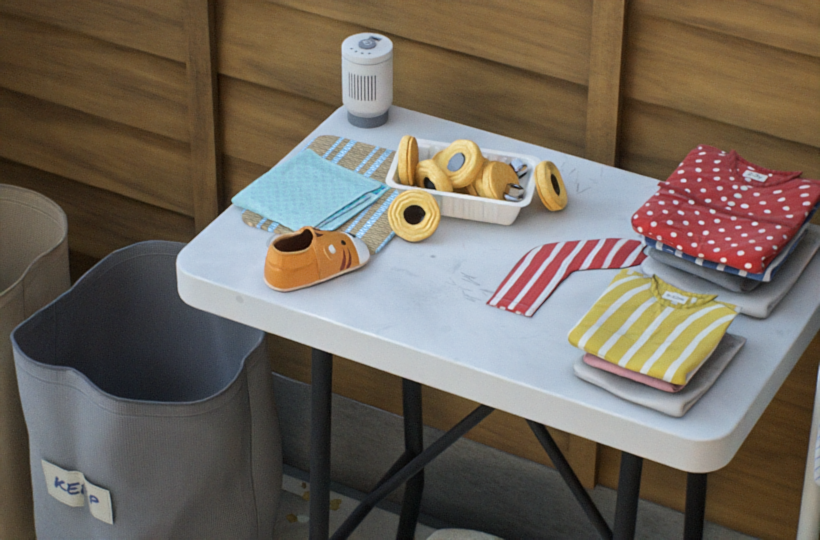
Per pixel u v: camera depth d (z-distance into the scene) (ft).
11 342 10.156
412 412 9.974
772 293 8.414
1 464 10.351
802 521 8.554
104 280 10.259
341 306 8.455
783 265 8.595
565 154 9.317
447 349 8.241
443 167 8.921
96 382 10.516
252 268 8.653
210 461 9.653
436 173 8.826
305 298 8.496
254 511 10.072
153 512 9.707
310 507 9.395
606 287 8.557
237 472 9.916
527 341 8.282
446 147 9.072
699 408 7.966
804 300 8.492
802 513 8.539
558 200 8.913
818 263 8.688
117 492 9.633
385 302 8.476
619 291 8.246
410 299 8.492
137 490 9.629
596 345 7.974
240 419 9.701
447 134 9.441
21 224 10.669
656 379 7.916
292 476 11.411
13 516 10.553
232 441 9.685
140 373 10.641
